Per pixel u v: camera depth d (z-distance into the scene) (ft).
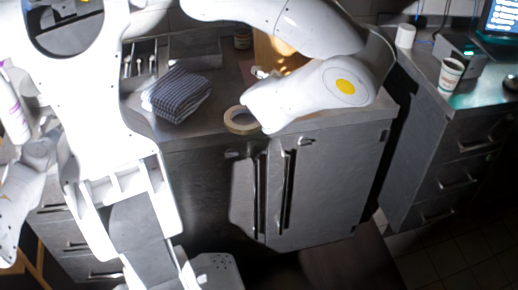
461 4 5.222
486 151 4.683
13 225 1.588
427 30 5.199
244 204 4.266
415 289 5.339
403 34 4.596
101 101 1.770
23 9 1.347
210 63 4.060
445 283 5.385
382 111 3.730
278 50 3.437
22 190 1.932
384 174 5.705
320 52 1.593
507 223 6.206
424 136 4.471
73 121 1.736
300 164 4.038
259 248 5.032
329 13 1.530
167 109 3.344
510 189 5.922
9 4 1.271
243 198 4.186
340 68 1.578
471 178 4.902
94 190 2.153
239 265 5.631
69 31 1.510
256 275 5.519
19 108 3.028
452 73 3.757
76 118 1.738
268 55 3.539
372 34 1.624
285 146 3.789
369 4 4.904
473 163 4.787
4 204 1.583
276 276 5.519
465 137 4.284
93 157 1.908
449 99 3.937
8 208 1.608
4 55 1.391
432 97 4.167
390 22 5.133
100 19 1.567
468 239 5.988
